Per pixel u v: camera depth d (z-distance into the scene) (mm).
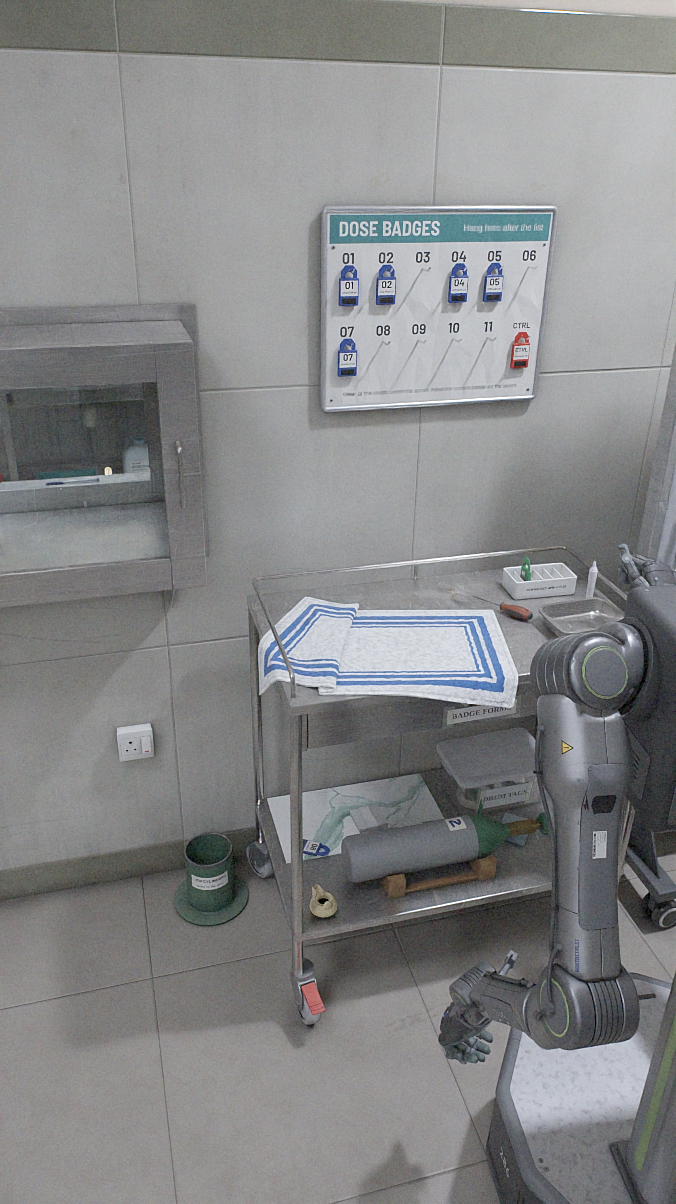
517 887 2077
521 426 2127
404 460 2086
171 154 1675
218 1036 2016
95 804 2292
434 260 1880
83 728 2181
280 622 1938
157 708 2211
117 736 2182
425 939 2267
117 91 1607
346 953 2224
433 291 1909
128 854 2393
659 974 2187
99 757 2231
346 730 1759
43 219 1667
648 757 1215
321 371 1922
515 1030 1753
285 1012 2073
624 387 2154
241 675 2233
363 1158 1784
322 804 2313
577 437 2181
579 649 1159
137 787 2302
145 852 2405
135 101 1621
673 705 1145
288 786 2433
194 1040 2006
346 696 1700
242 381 1902
